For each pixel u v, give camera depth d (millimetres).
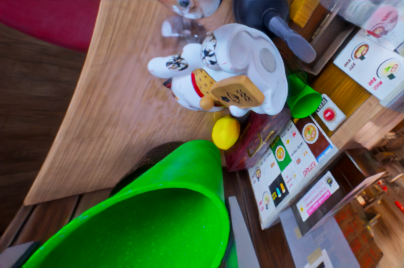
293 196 460
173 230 160
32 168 1250
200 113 395
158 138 388
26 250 103
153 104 333
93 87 279
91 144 334
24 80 968
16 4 407
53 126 1138
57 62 964
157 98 329
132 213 151
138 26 254
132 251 142
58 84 1020
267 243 499
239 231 129
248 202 547
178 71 248
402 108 414
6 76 947
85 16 445
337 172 418
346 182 399
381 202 4643
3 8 405
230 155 495
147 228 155
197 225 160
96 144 338
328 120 413
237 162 479
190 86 259
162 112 352
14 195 1318
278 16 256
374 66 379
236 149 479
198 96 264
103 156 359
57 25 439
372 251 1657
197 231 155
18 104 1019
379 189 4806
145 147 388
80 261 121
